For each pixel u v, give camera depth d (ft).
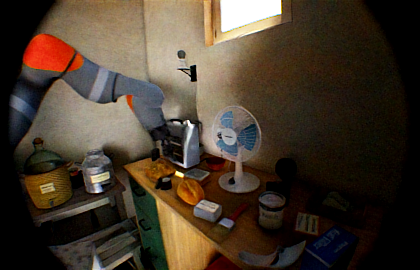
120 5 5.214
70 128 4.810
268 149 3.237
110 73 2.068
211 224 2.066
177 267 3.381
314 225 1.703
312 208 2.121
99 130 5.378
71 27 4.417
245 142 2.480
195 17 3.990
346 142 2.295
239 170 2.907
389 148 1.914
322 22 2.218
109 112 5.519
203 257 3.888
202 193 2.466
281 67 2.788
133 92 2.154
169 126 3.757
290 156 2.949
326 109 2.419
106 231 3.750
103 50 5.128
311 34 2.360
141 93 2.201
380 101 1.919
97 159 4.373
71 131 4.838
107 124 5.522
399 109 1.767
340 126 2.321
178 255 3.361
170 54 4.991
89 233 4.296
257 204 2.399
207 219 2.130
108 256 3.080
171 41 4.848
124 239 3.552
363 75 2.007
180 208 2.390
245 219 2.121
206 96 4.203
